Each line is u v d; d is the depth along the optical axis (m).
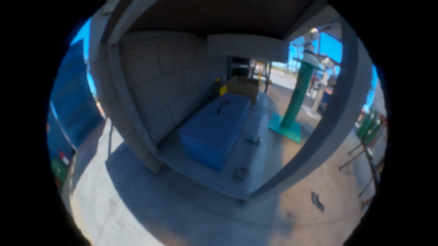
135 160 0.687
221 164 0.420
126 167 0.615
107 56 0.131
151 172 0.626
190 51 0.567
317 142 0.091
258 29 0.301
